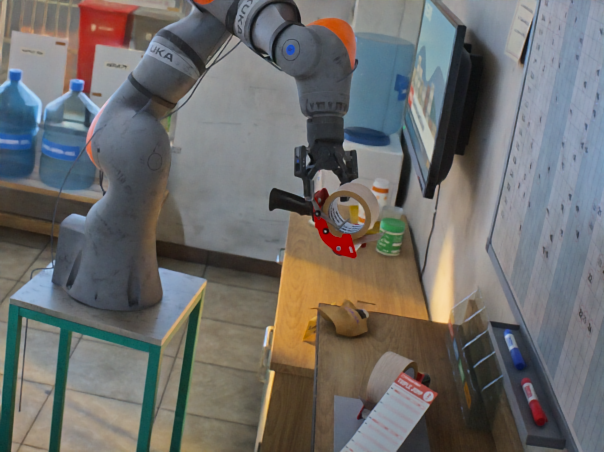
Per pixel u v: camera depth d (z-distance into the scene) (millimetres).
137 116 2150
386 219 3124
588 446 1199
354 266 2962
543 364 1481
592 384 1237
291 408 2315
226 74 4589
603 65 1448
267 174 4647
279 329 2468
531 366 1525
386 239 3080
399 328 2110
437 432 1689
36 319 2127
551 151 1672
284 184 4644
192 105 4636
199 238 4748
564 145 1595
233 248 4734
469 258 2304
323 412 1717
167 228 4761
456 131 2393
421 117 2658
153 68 2153
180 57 2146
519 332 1652
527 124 1885
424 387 1596
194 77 2178
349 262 2989
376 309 2548
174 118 4774
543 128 1755
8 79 4804
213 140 4653
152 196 2135
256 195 4672
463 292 2300
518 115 1977
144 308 2186
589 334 1292
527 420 1349
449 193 2750
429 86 2596
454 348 1955
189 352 2411
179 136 4671
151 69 2155
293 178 4633
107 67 4725
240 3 2047
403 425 1566
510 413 1649
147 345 2060
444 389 1853
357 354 1962
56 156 4333
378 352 1982
